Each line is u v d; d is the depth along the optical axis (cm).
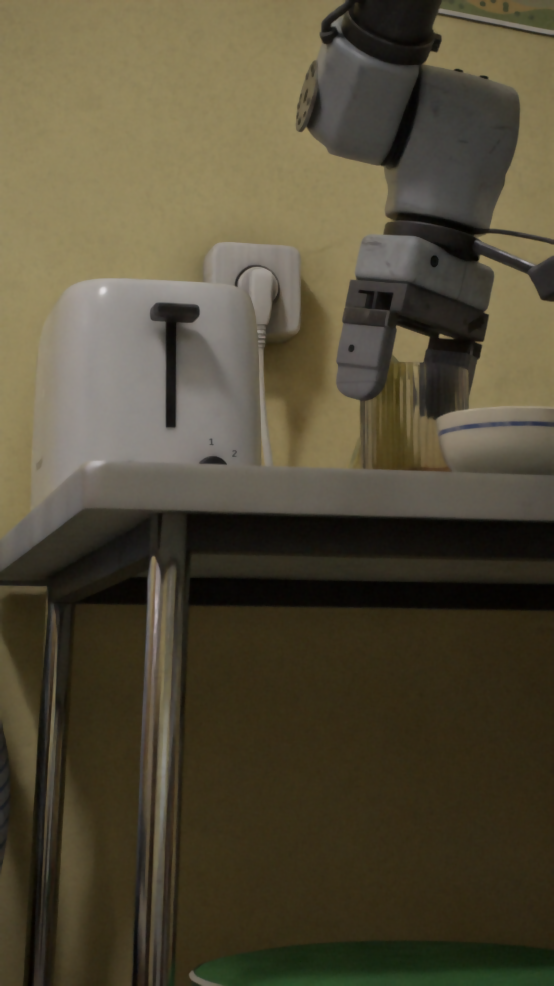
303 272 176.8
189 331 140.7
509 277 181.6
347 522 114.9
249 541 113.4
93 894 165.7
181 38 176.6
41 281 170.9
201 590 161.9
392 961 120.3
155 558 112.1
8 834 164.6
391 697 174.1
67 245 171.8
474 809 174.7
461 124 132.0
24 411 169.2
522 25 184.7
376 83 129.3
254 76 177.9
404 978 112.2
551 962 119.8
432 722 174.7
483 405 179.4
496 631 177.2
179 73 176.2
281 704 171.6
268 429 168.2
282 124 178.0
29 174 171.8
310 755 171.7
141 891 108.9
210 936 167.7
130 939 166.0
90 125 173.6
